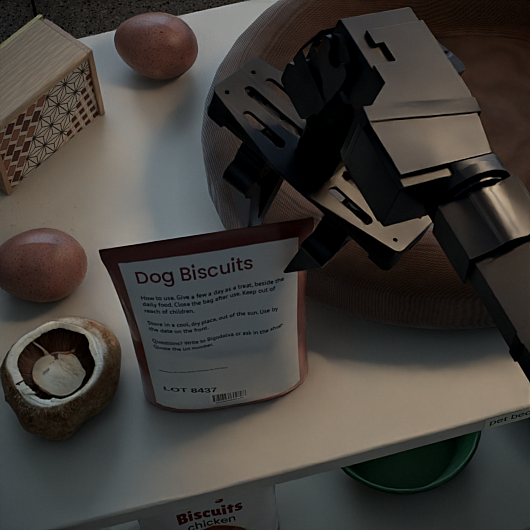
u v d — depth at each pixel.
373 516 1.297
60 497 0.999
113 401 1.041
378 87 0.696
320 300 1.043
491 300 0.657
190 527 1.170
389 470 1.319
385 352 1.061
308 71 0.743
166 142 1.171
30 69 1.106
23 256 1.044
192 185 1.147
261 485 1.019
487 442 1.337
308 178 0.803
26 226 1.127
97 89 1.157
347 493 1.310
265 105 0.839
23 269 1.043
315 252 0.833
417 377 1.050
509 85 1.140
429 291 0.995
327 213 0.817
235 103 0.815
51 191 1.146
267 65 0.836
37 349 1.030
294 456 1.016
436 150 0.672
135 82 1.208
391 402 1.039
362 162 0.683
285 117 0.822
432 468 1.320
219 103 0.819
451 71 0.706
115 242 1.118
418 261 0.986
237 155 0.837
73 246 1.057
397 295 1.001
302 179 0.801
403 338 1.068
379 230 0.799
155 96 1.199
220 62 1.219
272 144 0.807
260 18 1.116
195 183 1.148
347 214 0.798
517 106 1.127
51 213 1.134
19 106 1.086
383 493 1.310
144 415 1.034
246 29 1.118
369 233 0.796
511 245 0.663
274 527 1.251
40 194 1.144
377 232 0.798
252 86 0.825
